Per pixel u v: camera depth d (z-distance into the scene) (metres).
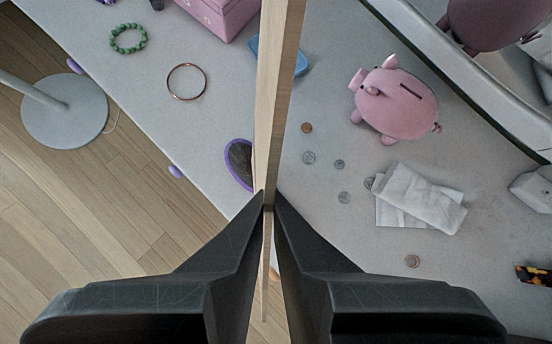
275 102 0.078
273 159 0.093
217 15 0.436
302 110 0.496
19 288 1.174
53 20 0.493
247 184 0.462
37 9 0.494
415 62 0.520
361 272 0.072
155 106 0.483
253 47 0.498
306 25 0.518
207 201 1.257
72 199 1.228
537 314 0.471
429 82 0.516
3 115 1.261
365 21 0.526
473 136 0.507
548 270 0.461
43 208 1.217
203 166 0.474
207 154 0.477
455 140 0.504
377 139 0.496
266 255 0.165
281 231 0.098
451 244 0.479
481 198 0.492
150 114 0.481
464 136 0.506
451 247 0.478
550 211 0.474
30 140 1.252
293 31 0.065
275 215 0.109
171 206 1.246
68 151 1.254
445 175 0.494
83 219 1.219
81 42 0.491
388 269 0.468
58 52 1.310
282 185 0.477
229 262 0.076
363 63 0.514
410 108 0.397
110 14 0.501
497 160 0.503
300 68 0.497
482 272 0.475
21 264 1.185
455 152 0.501
